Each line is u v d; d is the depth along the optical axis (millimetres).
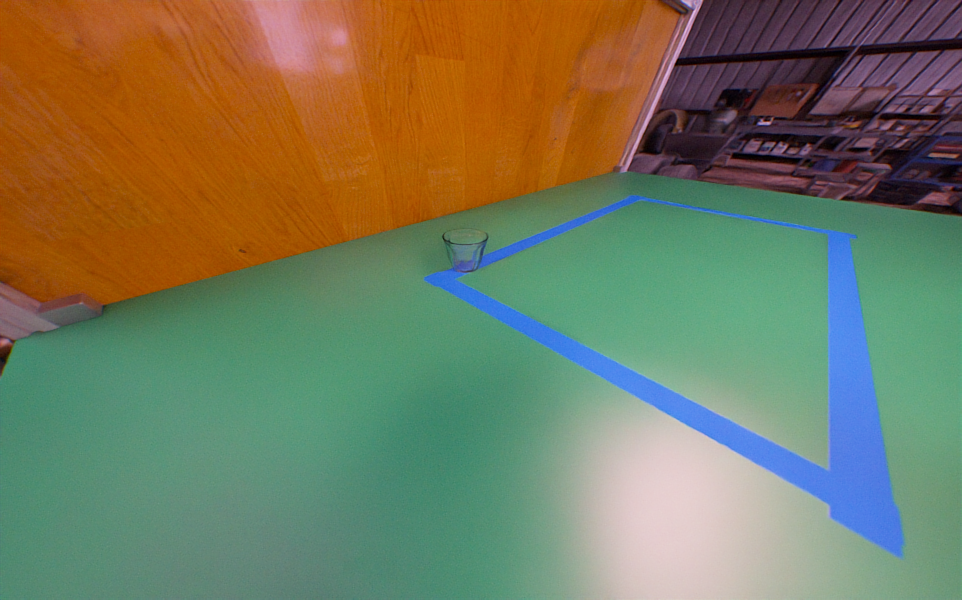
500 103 688
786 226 752
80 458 242
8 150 299
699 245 639
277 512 212
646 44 940
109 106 324
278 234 528
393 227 696
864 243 661
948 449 258
